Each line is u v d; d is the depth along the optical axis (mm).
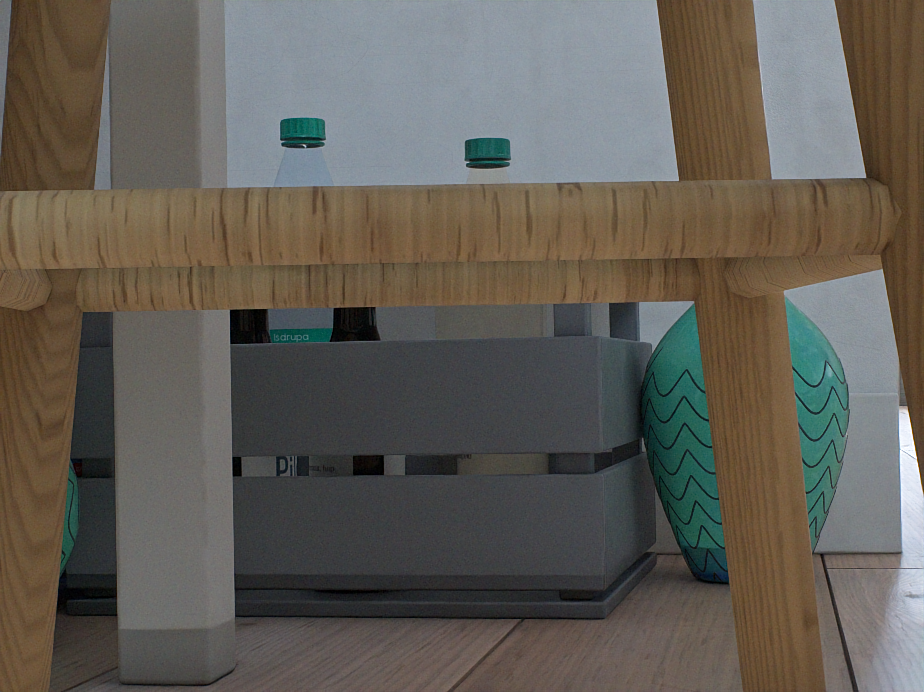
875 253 383
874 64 380
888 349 1415
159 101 862
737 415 607
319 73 1494
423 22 1480
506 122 1467
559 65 1461
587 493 1061
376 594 1119
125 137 865
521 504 1069
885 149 378
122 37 866
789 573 612
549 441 1066
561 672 874
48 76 584
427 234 373
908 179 375
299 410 1097
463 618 1076
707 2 591
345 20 1491
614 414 1121
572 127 1458
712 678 849
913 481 2289
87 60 590
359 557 1088
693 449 1200
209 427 863
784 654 614
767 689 617
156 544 859
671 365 1216
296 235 372
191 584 856
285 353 1099
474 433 1075
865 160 386
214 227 370
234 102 1505
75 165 592
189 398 858
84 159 594
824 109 1426
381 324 1482
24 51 585
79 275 601
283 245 372
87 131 593
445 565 1077
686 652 929
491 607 1072
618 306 1332
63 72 585
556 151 1460
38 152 586
